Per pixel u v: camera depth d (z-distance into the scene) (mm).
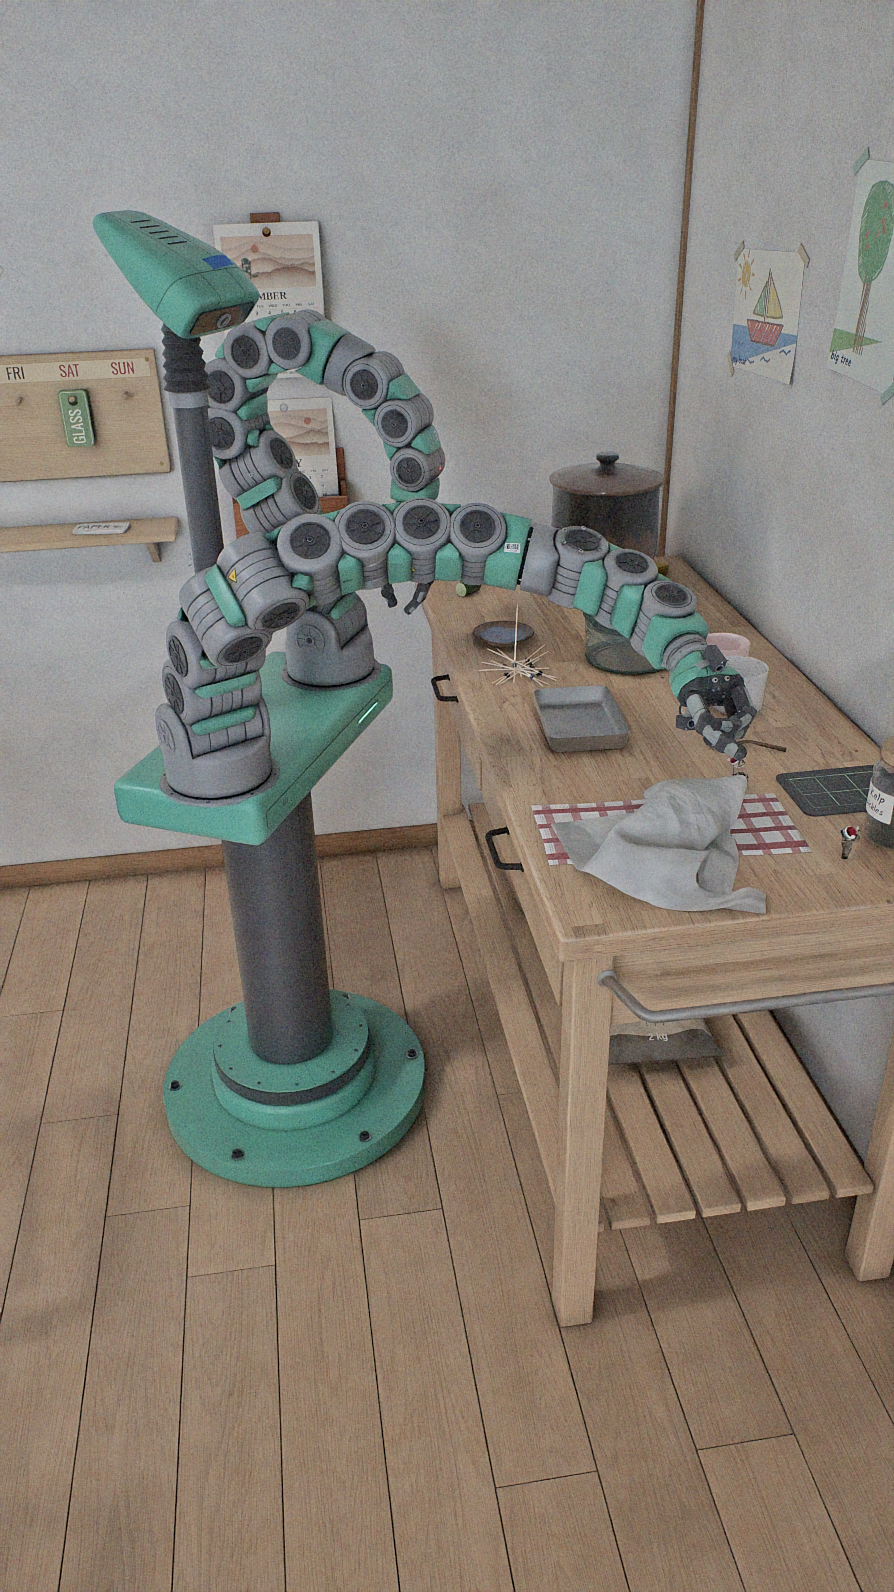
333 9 2289
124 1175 2252
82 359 2513
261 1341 1935
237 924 2178
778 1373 1865
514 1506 1694
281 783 1822
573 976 1578
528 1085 2119
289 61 2320
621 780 1851
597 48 2389
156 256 1611
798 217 2053
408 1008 2662
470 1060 2509
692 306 2593
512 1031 2247
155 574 2781
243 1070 2295
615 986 1561
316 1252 2087
